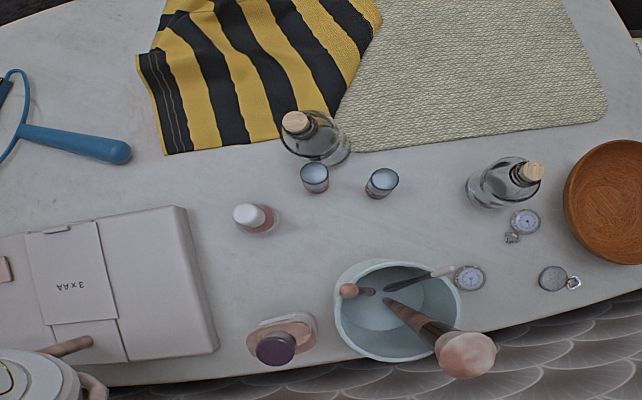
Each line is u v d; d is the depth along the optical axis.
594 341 0.307
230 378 0.424
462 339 0.215
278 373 0.420
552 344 0.333
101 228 0.360
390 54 0.405
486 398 0.253
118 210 0.393
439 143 0.396
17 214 0.394
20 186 0.398
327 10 0.410
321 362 0.371
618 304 0.397
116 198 0.394
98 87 0.411
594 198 0.379
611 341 0.293
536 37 0.407
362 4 0.406
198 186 0.395
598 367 0.249
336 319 0.271
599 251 0.347
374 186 0.337
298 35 0.408
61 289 0.351
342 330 0.270
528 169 0.290
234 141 0.398
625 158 0.363
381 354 0.275
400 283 0.323
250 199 0.392
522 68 0.402
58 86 0.412
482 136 0.397
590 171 0.371
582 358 0.277
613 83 0.403
